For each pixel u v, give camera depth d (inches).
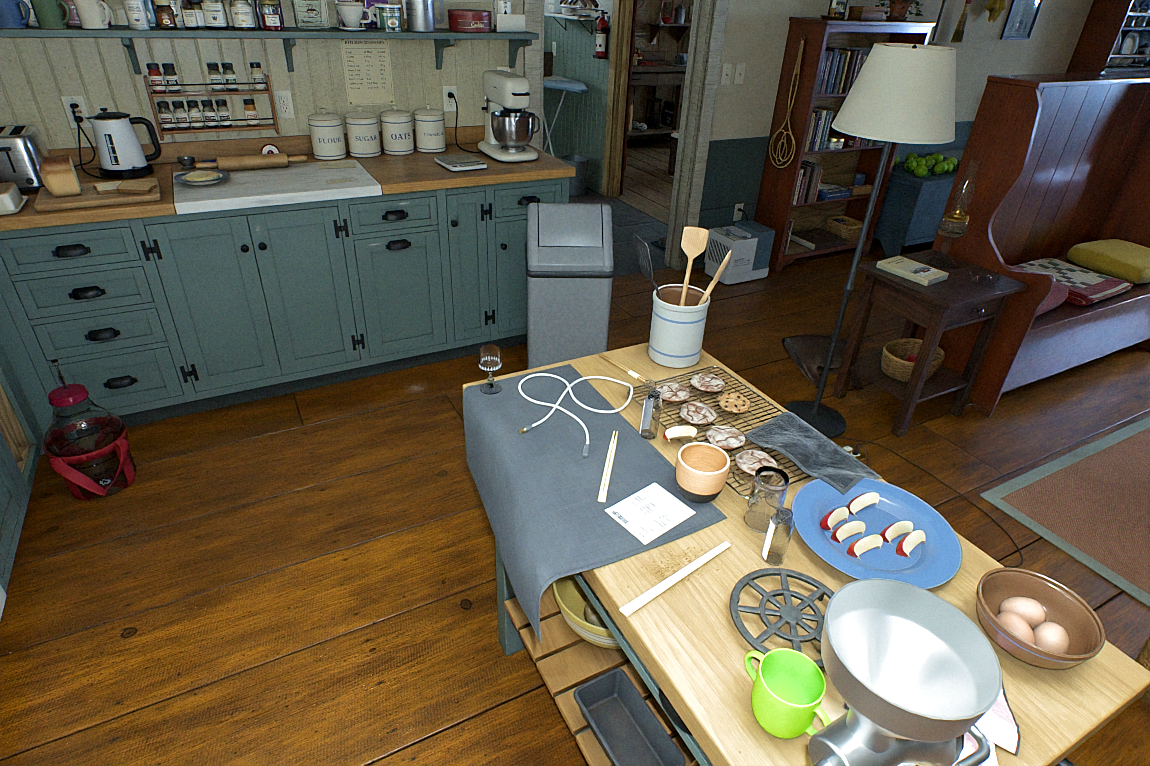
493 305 124.06
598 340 111.85
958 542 41.85
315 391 116.96
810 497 45.00
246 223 97.32
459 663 71.95
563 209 105.93
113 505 90.58
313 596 78.82
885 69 83.35
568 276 105.11
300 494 94.00
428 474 98.84
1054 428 116.47
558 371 59.81
